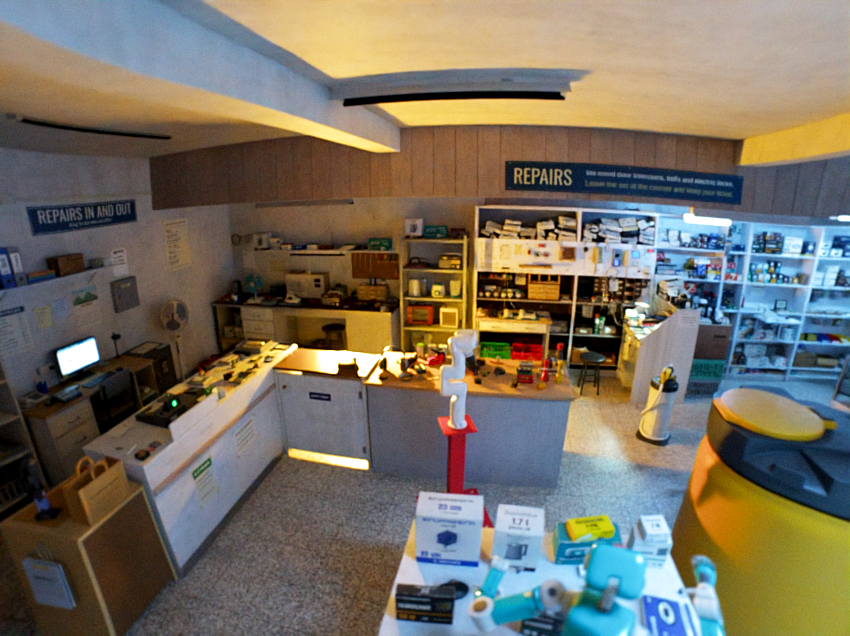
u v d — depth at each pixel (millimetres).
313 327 6060
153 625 1922
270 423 3406
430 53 1538
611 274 4790
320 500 3067
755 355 4745
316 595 2199
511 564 1597
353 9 1088
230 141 3746
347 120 2359
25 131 2211
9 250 2577
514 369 3390
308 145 3787
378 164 3711
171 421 2408
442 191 3665
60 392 2946
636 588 854
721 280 4503
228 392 2899
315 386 3397
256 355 3602
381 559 2507
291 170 3886
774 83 1518
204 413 2546
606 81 1791
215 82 1184
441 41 1395
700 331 4255
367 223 5489
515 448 3127
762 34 1093
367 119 2711
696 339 4288
